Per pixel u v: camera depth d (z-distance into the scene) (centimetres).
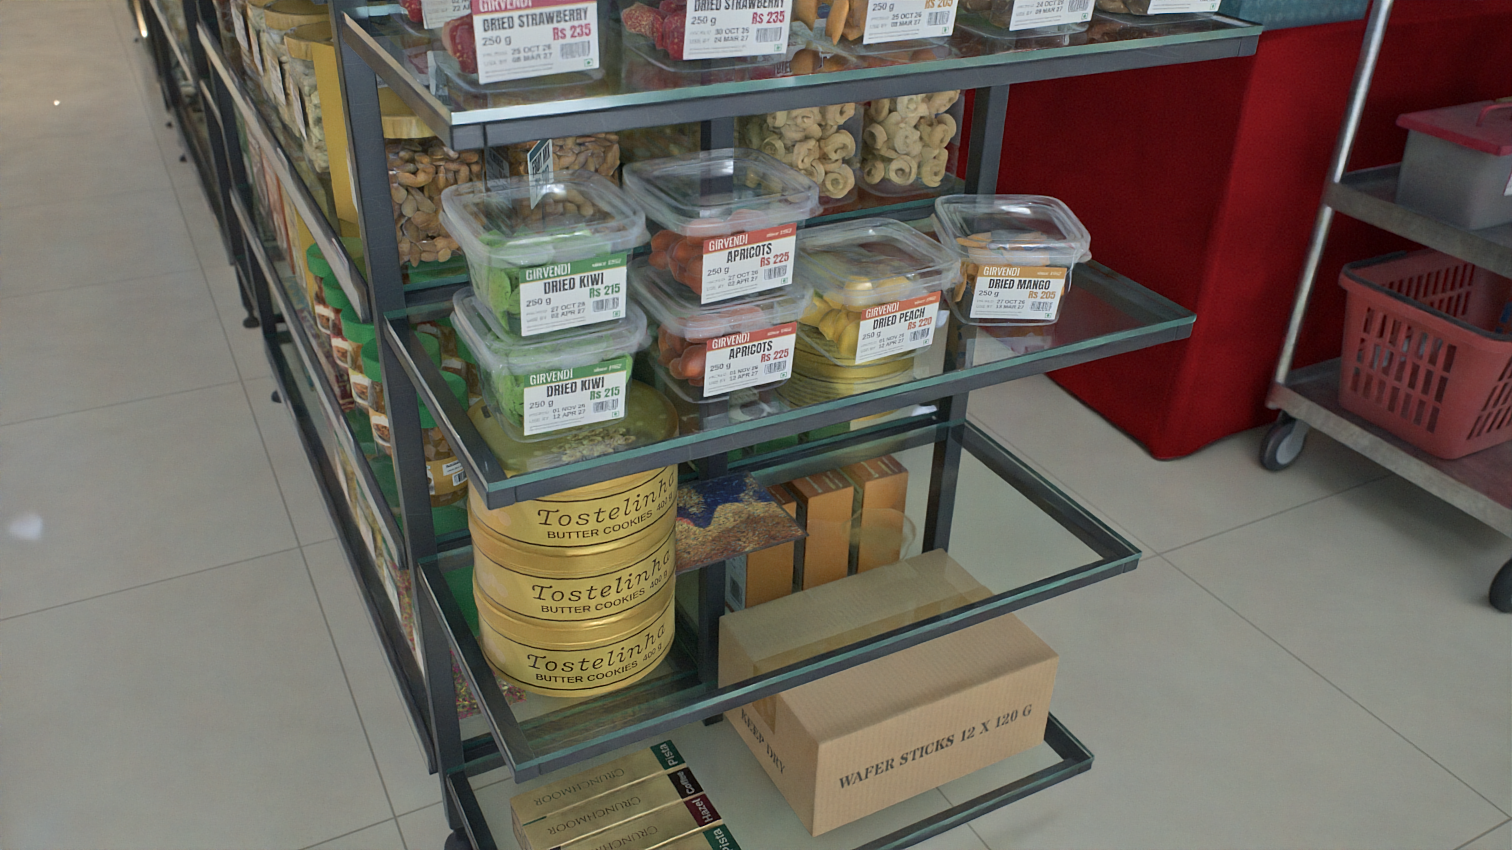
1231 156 192.6
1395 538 199.8
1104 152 217.9
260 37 148.3
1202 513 204.5
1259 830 146.0
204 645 168.9
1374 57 181.3
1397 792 151.9
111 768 149.1
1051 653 131.4
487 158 115.5
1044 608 181.3
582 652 99.6
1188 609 182.1
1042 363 102.8
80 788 146.3
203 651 167.8
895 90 83.2
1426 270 207.3
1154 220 210.2
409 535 116.4
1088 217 224.8
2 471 204.9
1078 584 120.0
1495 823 148.0
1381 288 190.1
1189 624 179.1
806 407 94.1
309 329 185.6
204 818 142.9
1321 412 201.7
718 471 131.0
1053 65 88.6
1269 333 215.0
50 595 177.2
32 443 212.7
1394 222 182.7
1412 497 210.7
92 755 150.8
